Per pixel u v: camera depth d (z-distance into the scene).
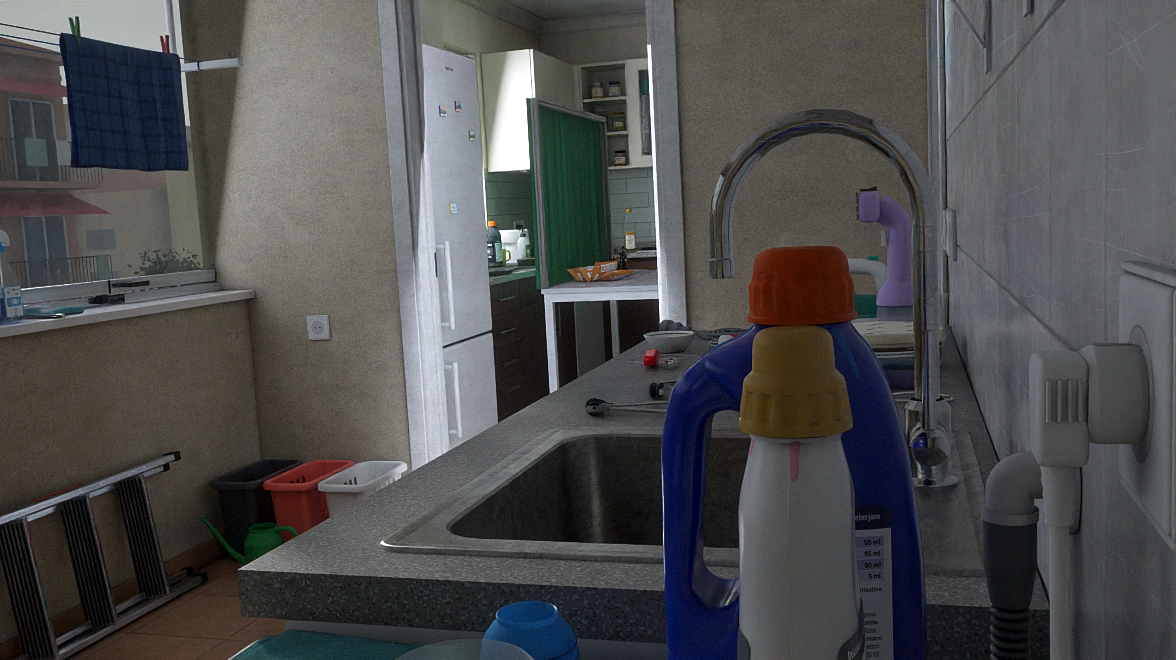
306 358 4.084
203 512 3.848
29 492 3.087
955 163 1.906
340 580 0.862
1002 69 1.005
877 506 0.606
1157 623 0.416
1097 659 0.552
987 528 0.632
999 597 0.633
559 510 1.278
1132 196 0.446
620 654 0.802
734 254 3.581
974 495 0.976
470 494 1.080
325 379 4.072
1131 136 0.446
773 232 3.536
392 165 3.873
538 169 4.903
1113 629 0.506
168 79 2.938
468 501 1.054
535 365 5.559
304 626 0.877
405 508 1.050
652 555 0.855
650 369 1.872
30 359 3.100
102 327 3.381
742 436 1.292
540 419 1.469
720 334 2.218
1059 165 0.651
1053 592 0.410
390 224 3.918
